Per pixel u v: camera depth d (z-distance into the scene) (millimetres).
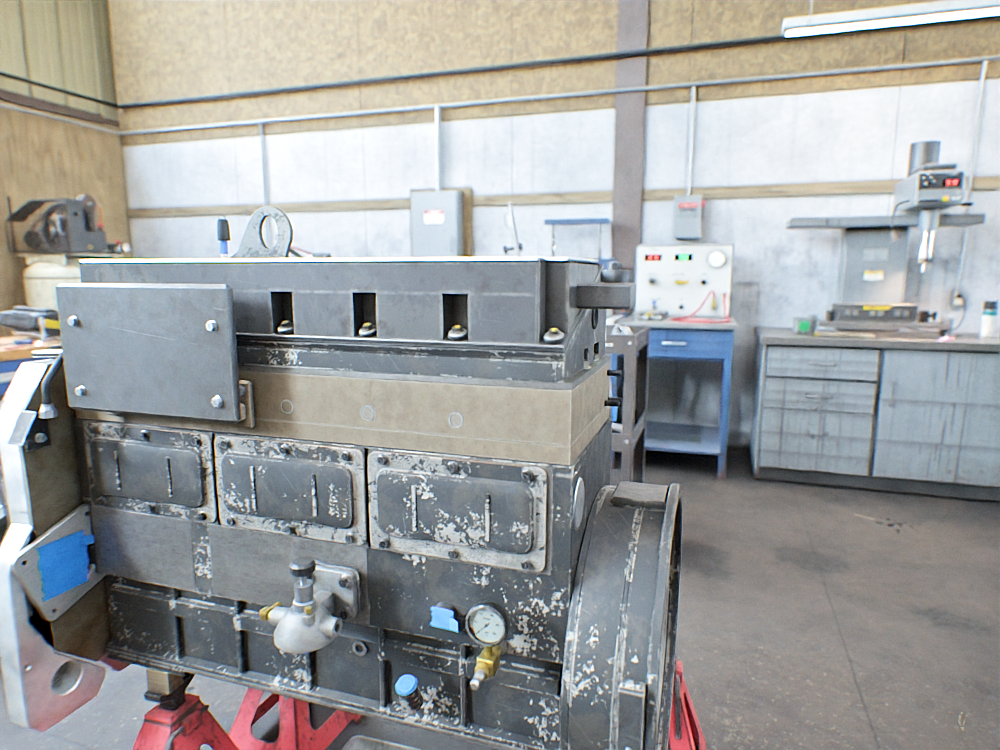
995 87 3709
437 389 965
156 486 1154
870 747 1630
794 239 4160
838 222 3715
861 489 3595
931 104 3817
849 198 4027
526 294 898
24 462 1131
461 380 950
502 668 1026
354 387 1010
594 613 931
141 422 1163
